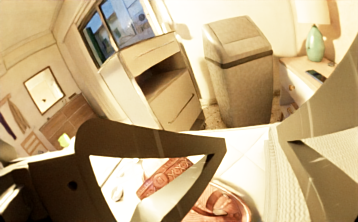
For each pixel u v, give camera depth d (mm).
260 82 580
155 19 916
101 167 308
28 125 947
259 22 691
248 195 135
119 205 187
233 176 175
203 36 621
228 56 505
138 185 226
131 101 636
